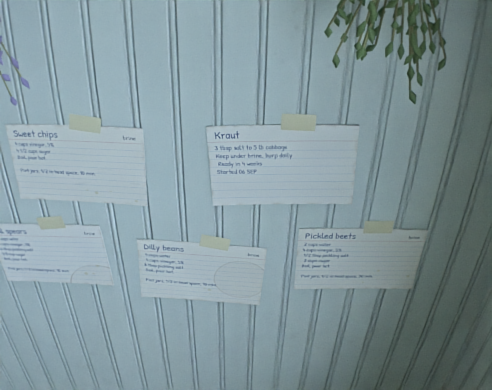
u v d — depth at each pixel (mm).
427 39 523
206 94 572
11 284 763
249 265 719
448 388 864
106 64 552
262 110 582
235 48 539
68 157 623
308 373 869
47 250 715
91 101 579
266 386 894
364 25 442
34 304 788
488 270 720
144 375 887
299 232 680
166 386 905
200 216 673
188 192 651
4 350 870
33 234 698
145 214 673
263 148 609
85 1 509
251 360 849
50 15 517
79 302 779
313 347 825
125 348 842
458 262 710
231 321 791
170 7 514
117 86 568
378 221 668
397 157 612
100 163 627
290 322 789
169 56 546
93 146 613
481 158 608
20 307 795
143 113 587
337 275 726
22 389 947
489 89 553
